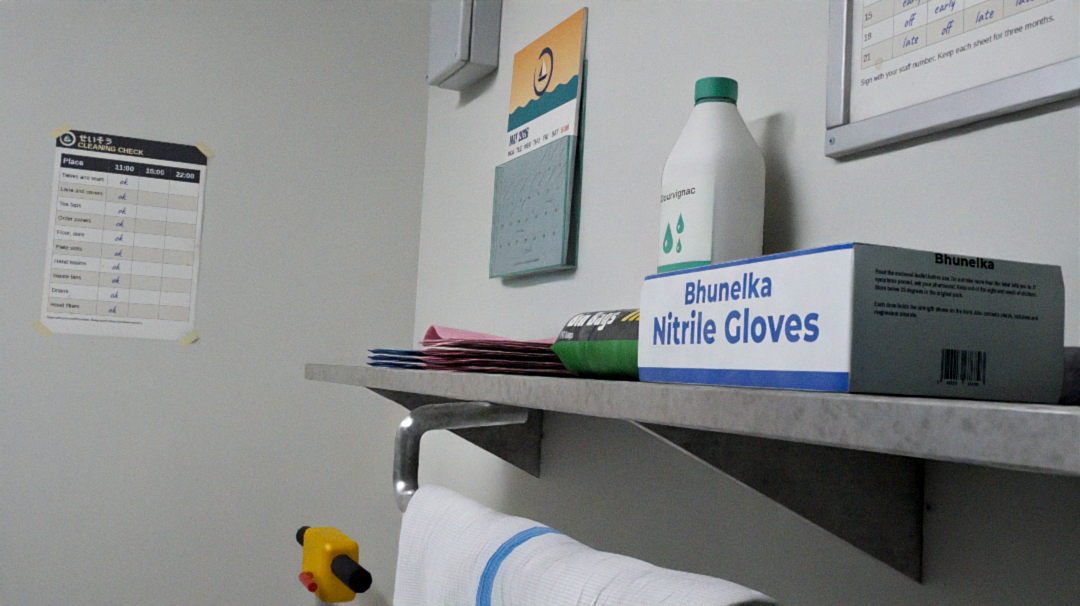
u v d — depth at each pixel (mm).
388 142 1713
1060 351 483
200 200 1589
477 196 1484
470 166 1523
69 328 1507
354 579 1258
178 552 1554
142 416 1542
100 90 1539
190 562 1560
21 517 1472
